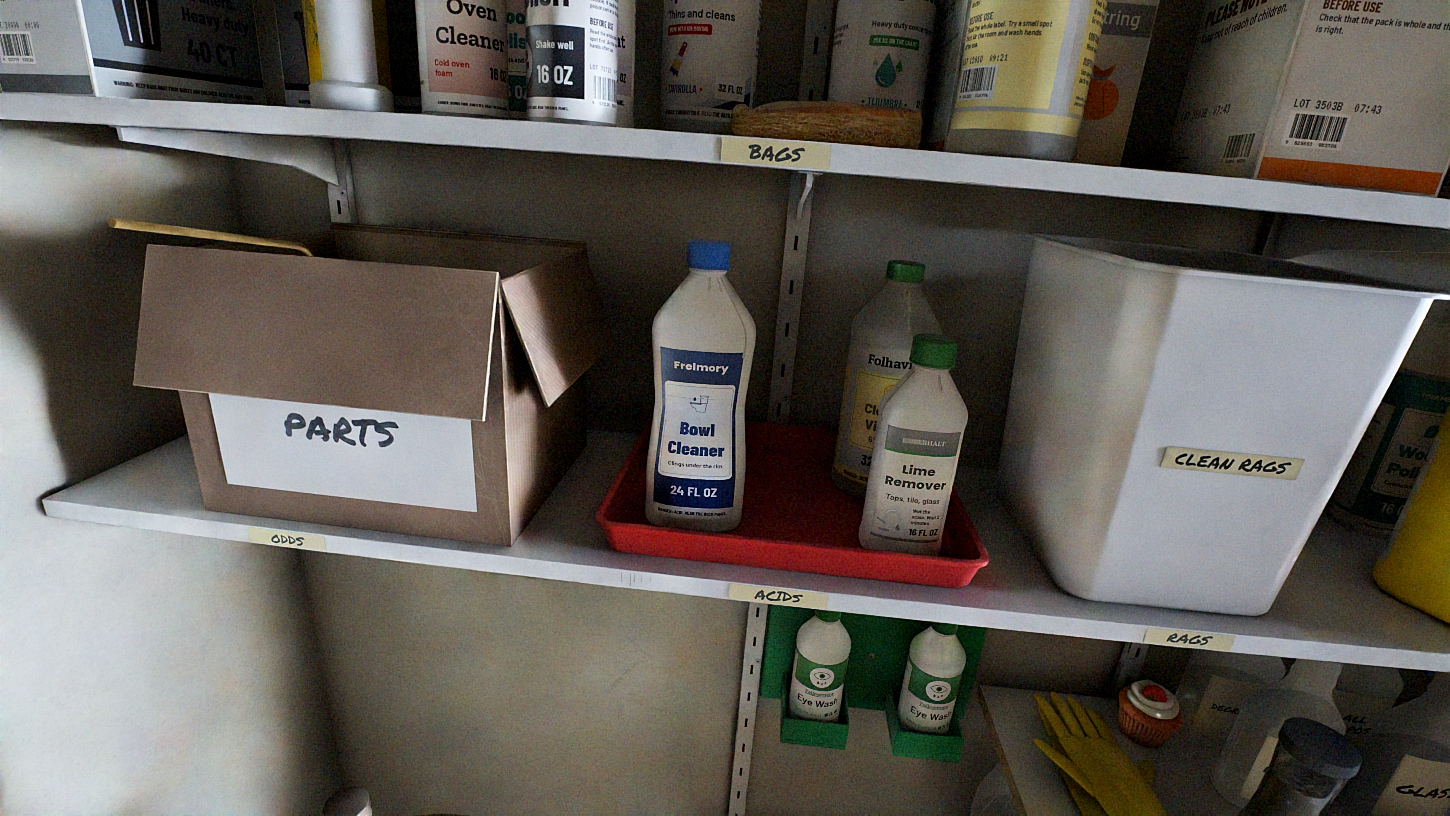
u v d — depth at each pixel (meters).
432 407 0.497
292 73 0.591
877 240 0.748
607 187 0.753
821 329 0.788
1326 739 0.628
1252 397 0.479
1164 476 0.509
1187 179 0.421
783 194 0.740
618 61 0.534
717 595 0.559
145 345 0.510
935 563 0.543
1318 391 0.473
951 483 0.578
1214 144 0.488
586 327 0.661
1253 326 0.459
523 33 0.624
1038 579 0.589
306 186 0.781
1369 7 0.392
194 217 0.734
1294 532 0.517
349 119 0.452
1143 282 0.464
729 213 0.752
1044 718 0.856
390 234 0.722
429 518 0.575
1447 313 0.720
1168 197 0.426
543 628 0.973
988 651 0.922
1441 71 0.395
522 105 0.645
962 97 0.473
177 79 0.523
